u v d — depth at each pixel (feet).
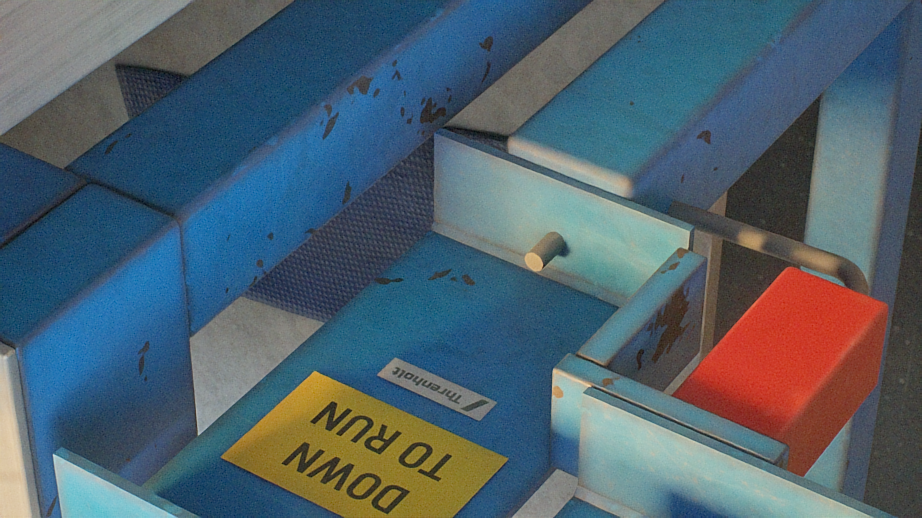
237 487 1.871
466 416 1.943
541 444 1.916
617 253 2.037
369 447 1.908
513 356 2.005
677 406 1.796
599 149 2.042
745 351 1.860
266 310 3.952
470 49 2.178
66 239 1.823
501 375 1.985
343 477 1.879
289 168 1.975
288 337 3.956
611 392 1.810
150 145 1.938
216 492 1.866
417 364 1.995
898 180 2.731
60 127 4.017
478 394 1.963
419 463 1.893
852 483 3.026
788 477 1.733
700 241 3.307
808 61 2.277
